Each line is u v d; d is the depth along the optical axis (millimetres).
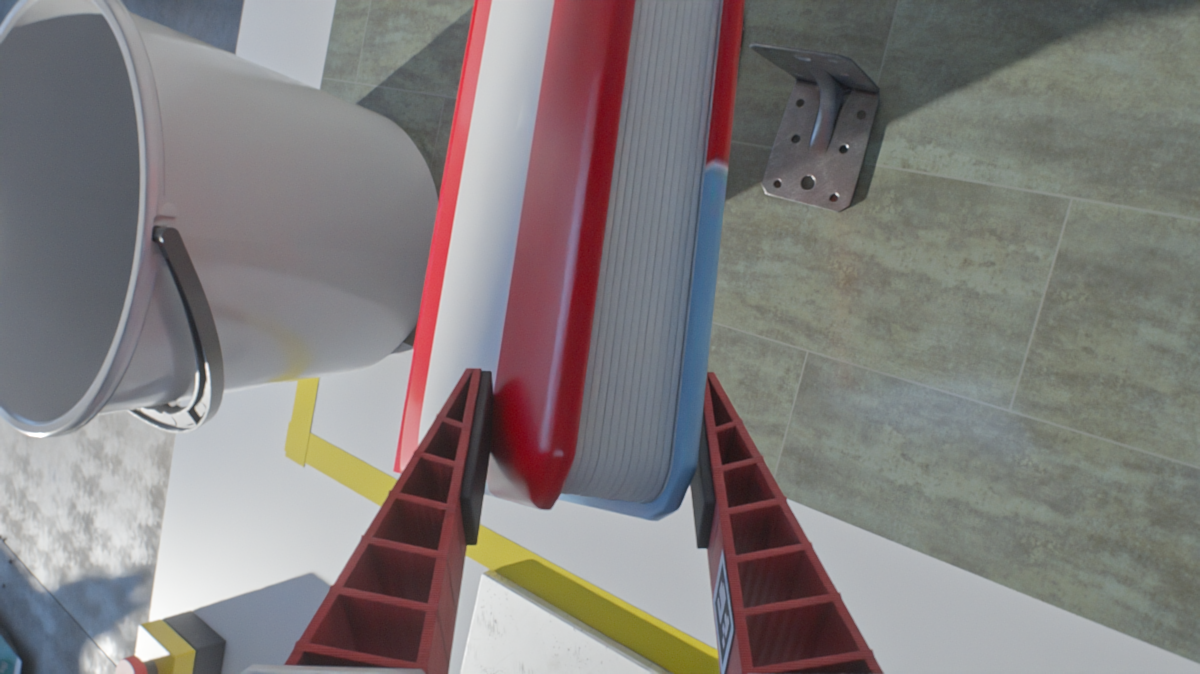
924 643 430
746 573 127
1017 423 406
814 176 463
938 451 427
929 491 429
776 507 134
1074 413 391
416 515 134
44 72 553
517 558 586
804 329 468
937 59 429
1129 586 377
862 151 448
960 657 420
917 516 432
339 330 567
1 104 553
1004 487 408
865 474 448
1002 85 411
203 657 773
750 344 487
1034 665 400
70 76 564
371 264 562
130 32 426
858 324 451
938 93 428
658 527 522
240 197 464
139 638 782
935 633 427
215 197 450
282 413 742
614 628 539
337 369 622
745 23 490
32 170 587
